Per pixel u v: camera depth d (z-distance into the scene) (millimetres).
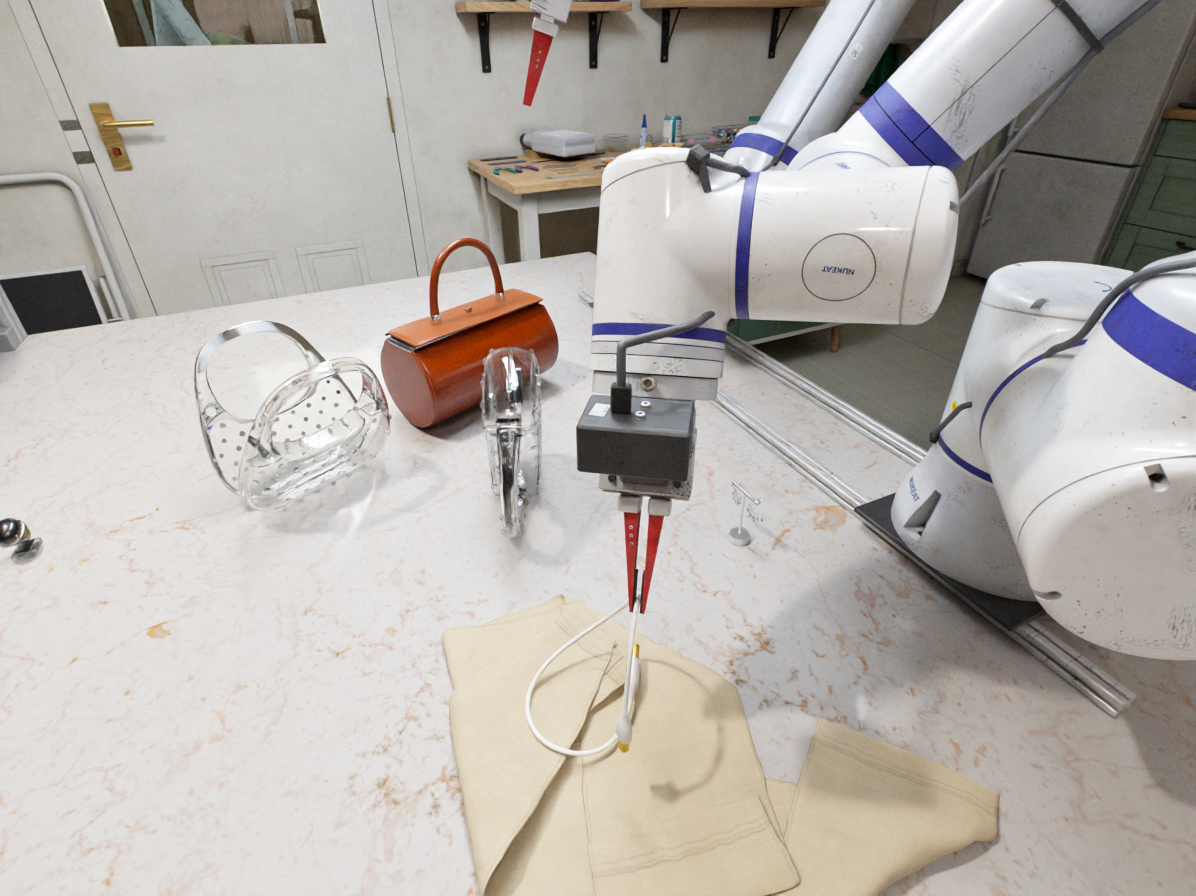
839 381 2572
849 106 1011
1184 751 517
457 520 776
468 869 451
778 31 2471
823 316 424
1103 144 2834
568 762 514
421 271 2335
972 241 3543
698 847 455
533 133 2164
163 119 1819
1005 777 501
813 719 545
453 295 1451
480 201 2303
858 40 971
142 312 2026
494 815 460
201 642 625
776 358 2761
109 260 1925
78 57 1686
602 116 2341
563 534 751
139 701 570
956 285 3505
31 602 674
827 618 638
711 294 428
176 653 614
